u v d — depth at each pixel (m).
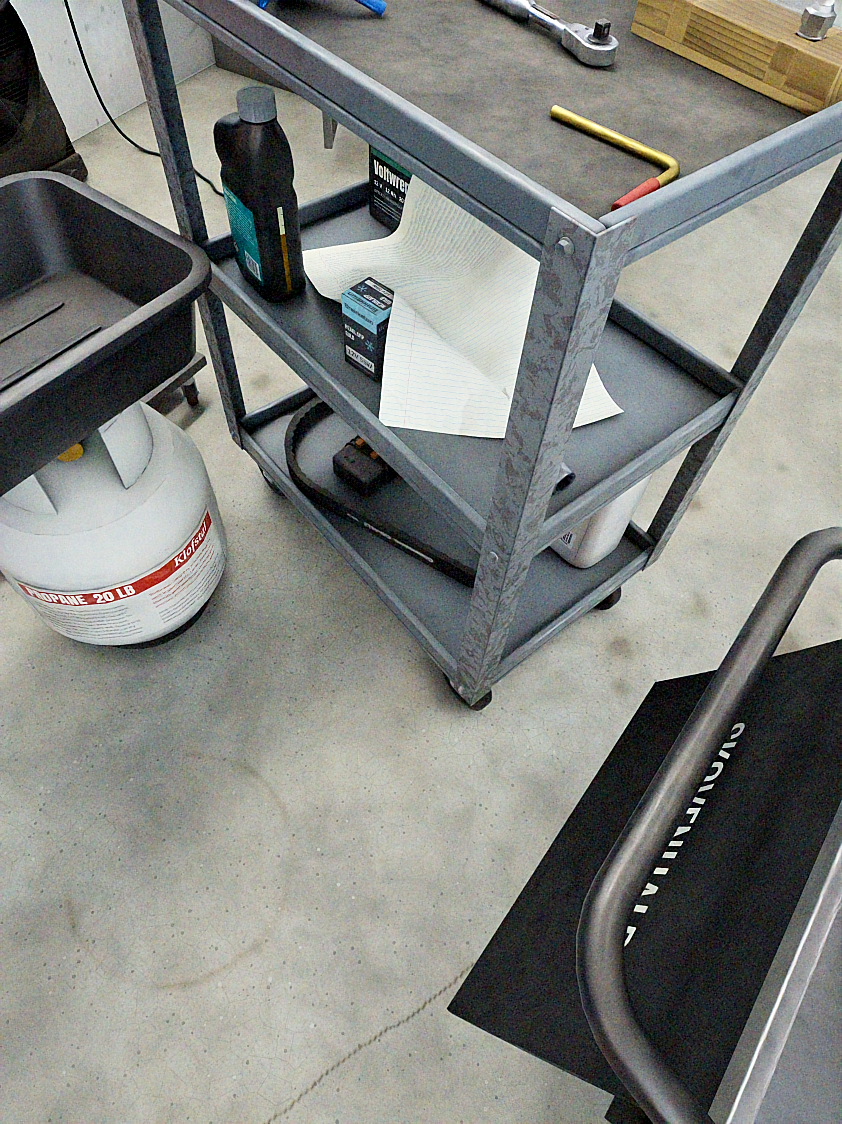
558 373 0.490
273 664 1.153
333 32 0.604
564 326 0.463
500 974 0.655
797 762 0.549
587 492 0.731
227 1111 0.836
